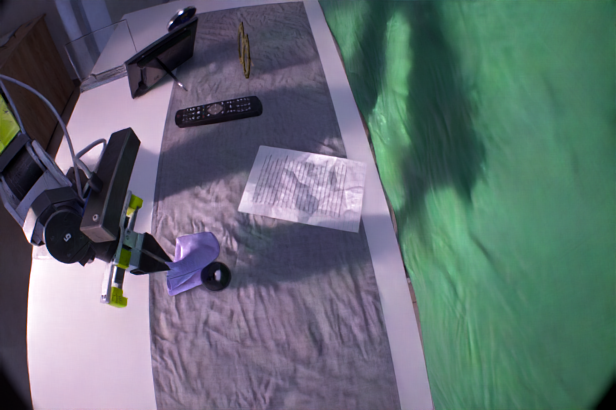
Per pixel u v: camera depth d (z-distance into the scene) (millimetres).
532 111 203
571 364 148
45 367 378
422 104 406
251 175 617
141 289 491
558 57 160
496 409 237
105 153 293
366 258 535
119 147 294
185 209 576
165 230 552
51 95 1636
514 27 197
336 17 807
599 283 137
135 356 427
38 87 1470
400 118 483
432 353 417
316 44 850
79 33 1351
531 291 215
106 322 452
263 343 457
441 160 372
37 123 1502
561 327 169
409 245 501
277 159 637
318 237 554
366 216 578
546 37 165
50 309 445
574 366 144
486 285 290
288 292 503
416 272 487
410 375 430
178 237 526
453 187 347
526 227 227
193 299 489
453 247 365
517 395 207
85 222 241
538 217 211
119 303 338
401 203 539
